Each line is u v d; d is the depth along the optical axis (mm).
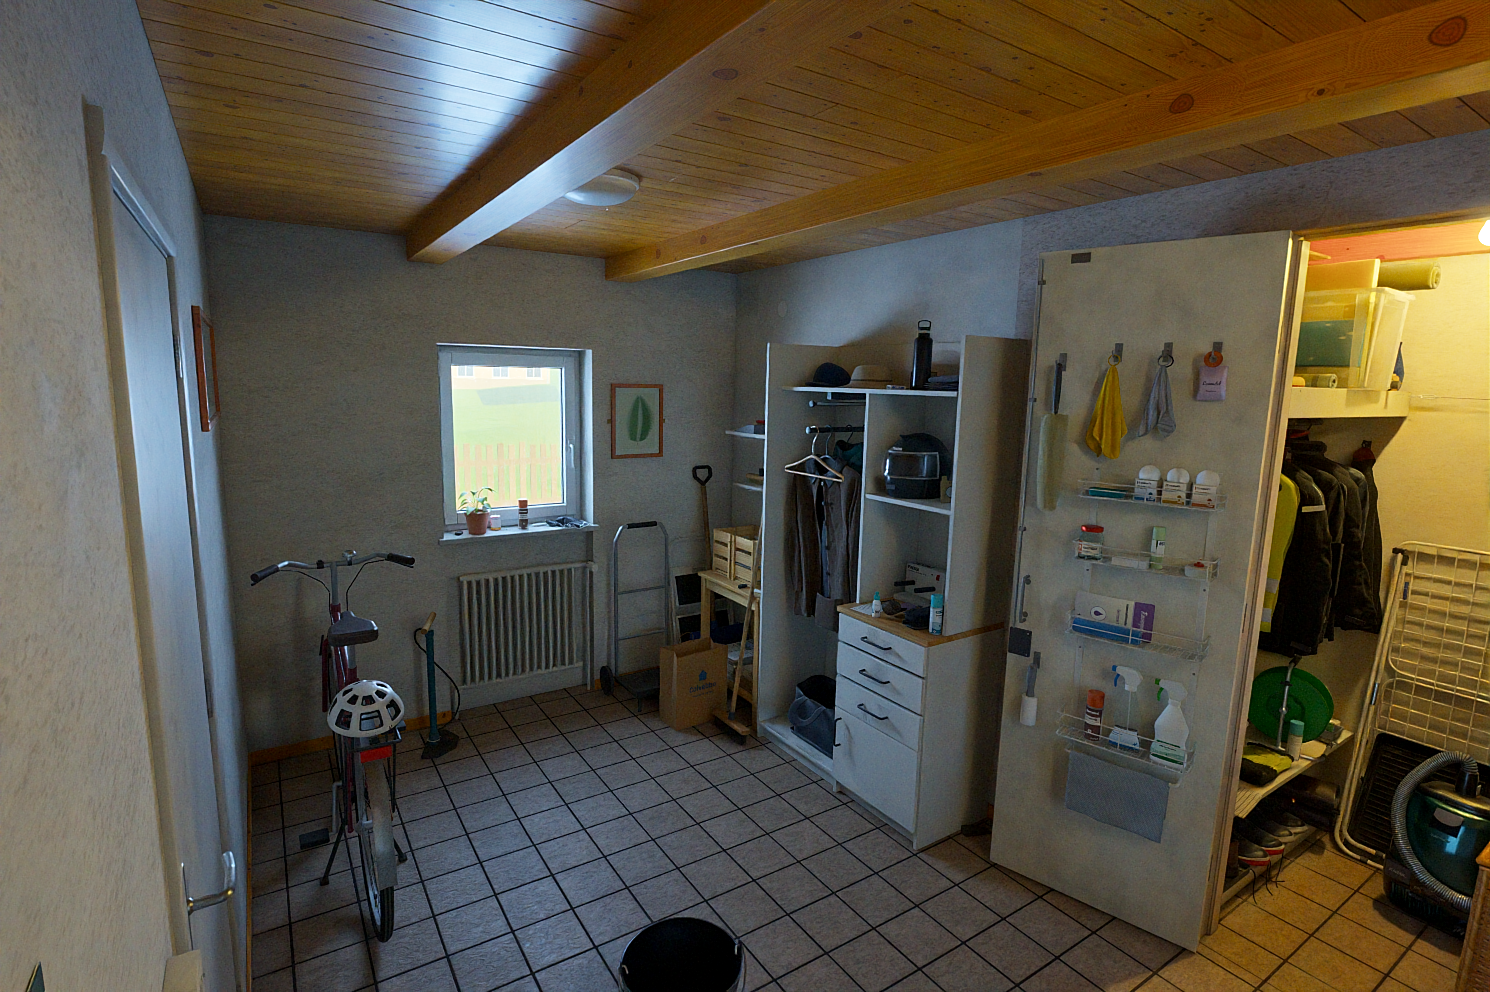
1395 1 1177
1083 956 2340
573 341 3943
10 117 526
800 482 3522
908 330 3313
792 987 2200
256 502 3251
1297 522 2531
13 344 501
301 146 2087
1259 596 2265
